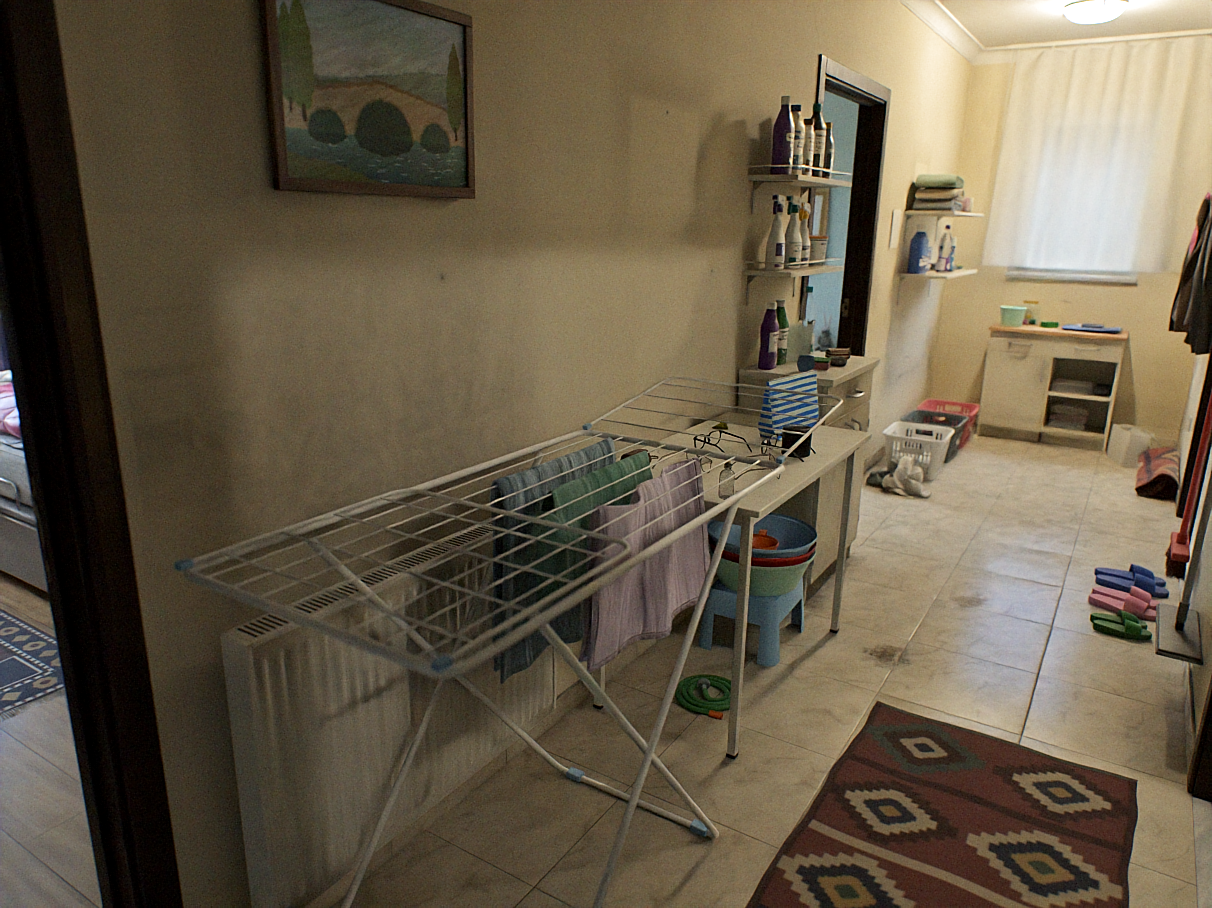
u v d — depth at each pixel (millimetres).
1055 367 5960
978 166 5966
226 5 1326
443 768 1939
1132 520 4349
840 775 2288
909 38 4478
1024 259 5879
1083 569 3713
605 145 2263
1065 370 5936
